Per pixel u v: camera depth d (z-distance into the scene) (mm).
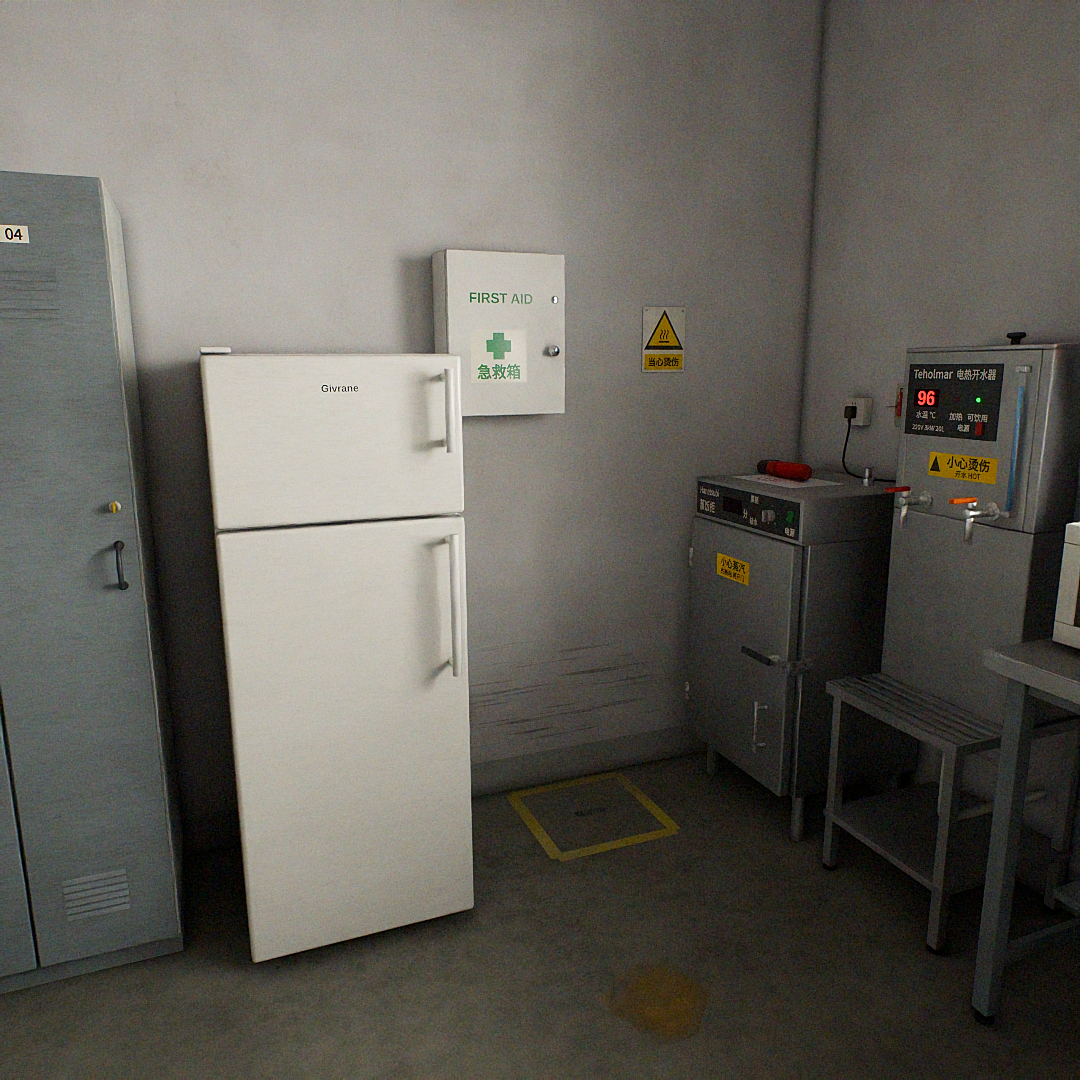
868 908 2235
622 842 2551
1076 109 2026
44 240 1667
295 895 1984
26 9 1988
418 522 1930
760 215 2826
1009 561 1964
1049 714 2042
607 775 2971
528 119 2477
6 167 2030
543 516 2733
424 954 2070
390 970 2016
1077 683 1529
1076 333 2071
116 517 1808
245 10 2156
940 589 2158
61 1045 1798
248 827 1911
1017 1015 1864
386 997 1929
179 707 2416
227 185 2214
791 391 3006
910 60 2468
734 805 2764
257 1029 1838
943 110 2376
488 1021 1856
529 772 2892
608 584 2871
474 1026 1843
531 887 2334
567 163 2545
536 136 2495
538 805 2771
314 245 2321
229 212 2228
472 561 2669
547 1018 1864
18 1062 1754
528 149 2493
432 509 1935
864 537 2397
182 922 2137
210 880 2375
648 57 2579
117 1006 1907
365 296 2397
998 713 2026
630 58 2558
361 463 1854
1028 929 2148
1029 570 1922
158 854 1975
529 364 2459
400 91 2331
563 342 2486
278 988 1959
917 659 2248
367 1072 1724
